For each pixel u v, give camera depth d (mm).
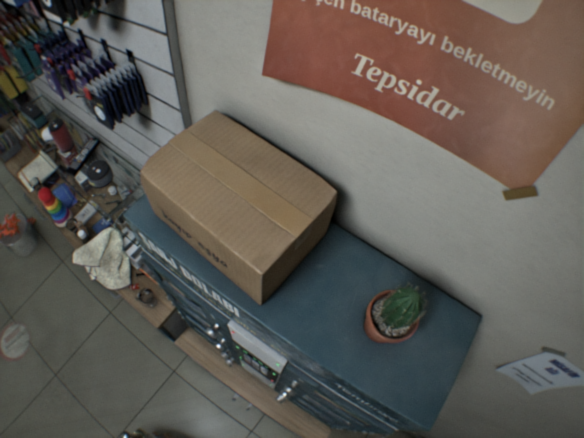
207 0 493
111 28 669
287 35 450
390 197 582
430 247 607
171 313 1308
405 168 517
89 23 706
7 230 2097
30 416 1668
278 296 625
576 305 457
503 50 301
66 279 2194
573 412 665
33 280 2152
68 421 1693
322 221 598
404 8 337
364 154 549
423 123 439
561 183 357
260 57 527
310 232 569
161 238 667
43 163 1629
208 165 578
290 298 625
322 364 566
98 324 2060
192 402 1876
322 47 441
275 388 1212
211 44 567
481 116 375
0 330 1920
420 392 545
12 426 1625
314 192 567
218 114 649
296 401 1148
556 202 378
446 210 522
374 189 593
